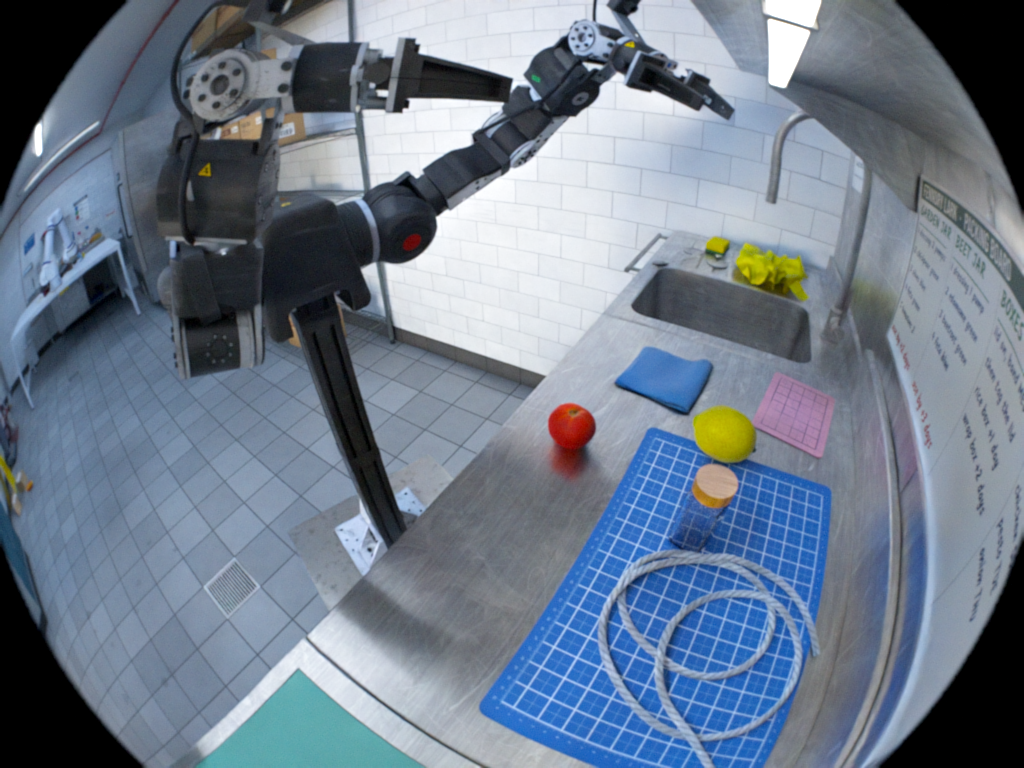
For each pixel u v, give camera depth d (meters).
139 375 2.407
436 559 0.463
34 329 2.731
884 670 0.191
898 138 0.351
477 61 1.372
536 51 1.246
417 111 1.633
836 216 1.026
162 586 1.185
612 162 1.365
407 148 1.772
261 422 2.003
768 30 0.154
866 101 0.308
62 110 0.719
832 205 1.017
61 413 2.036
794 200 1.089
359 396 0.679
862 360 0.609
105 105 1.867
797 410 0.626
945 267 0.297
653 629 0.378
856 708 0.178
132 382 2.339
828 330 0.784
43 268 1.978
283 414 2.052
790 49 0.161
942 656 0.086
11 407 2.057
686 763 0.249
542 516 0.508
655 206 1.373
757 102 0.981
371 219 0.547
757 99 0.975
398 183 0.593
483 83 0.229
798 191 1.065
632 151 1.305
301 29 1.622
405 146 1.771
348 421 0.686
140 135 2.340
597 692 0.329
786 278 0.987
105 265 3.797
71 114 1.085
